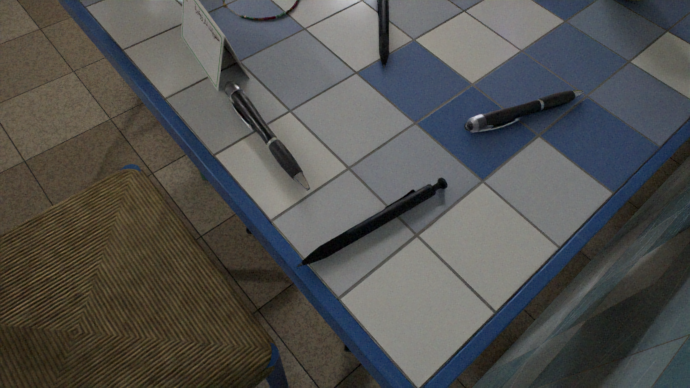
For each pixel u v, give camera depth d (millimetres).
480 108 447
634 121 450
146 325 608
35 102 1361
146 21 484
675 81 484
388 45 474
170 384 568
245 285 1105
